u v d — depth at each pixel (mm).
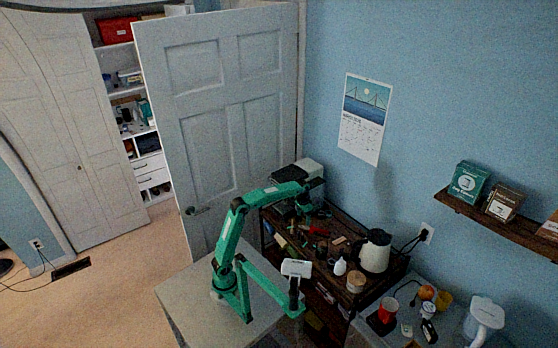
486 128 1096
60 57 2112
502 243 1190
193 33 1424
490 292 1308
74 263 2773
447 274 1468
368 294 1478
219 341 1383
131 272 2684
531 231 1031
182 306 1538
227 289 1499
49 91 2163
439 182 1342
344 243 1757
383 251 1473
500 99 1028
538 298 1176
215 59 1557
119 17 2703
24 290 2558
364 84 1498
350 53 1506
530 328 1248
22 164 2259
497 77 1014
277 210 1939
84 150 2492
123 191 2864
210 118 1689
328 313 1815
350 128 1677
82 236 2819
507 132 1044
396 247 1706
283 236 1839
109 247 2939
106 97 2410
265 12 1583
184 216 1889
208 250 2166
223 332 1419
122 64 3016
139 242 2987
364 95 1521
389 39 1302
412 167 1436
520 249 1147
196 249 2080
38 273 2677
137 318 2312
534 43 930
